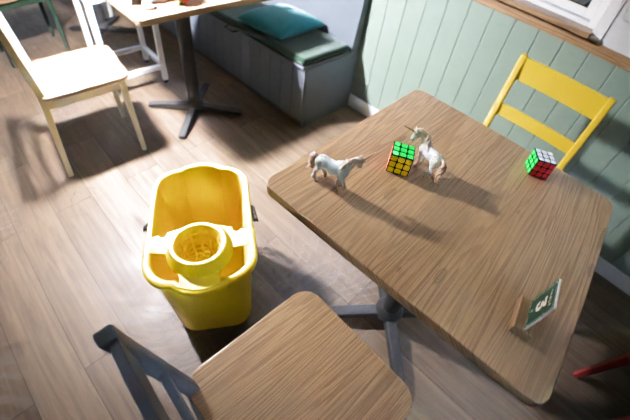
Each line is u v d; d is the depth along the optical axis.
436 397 1.217
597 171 1.482
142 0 1.415
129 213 1.578
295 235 1.621
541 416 1.203
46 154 1.752
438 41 1.729
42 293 1.268
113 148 1.844
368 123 0.991
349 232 0.725
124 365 0.398
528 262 0.731
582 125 1.441
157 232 1.091
